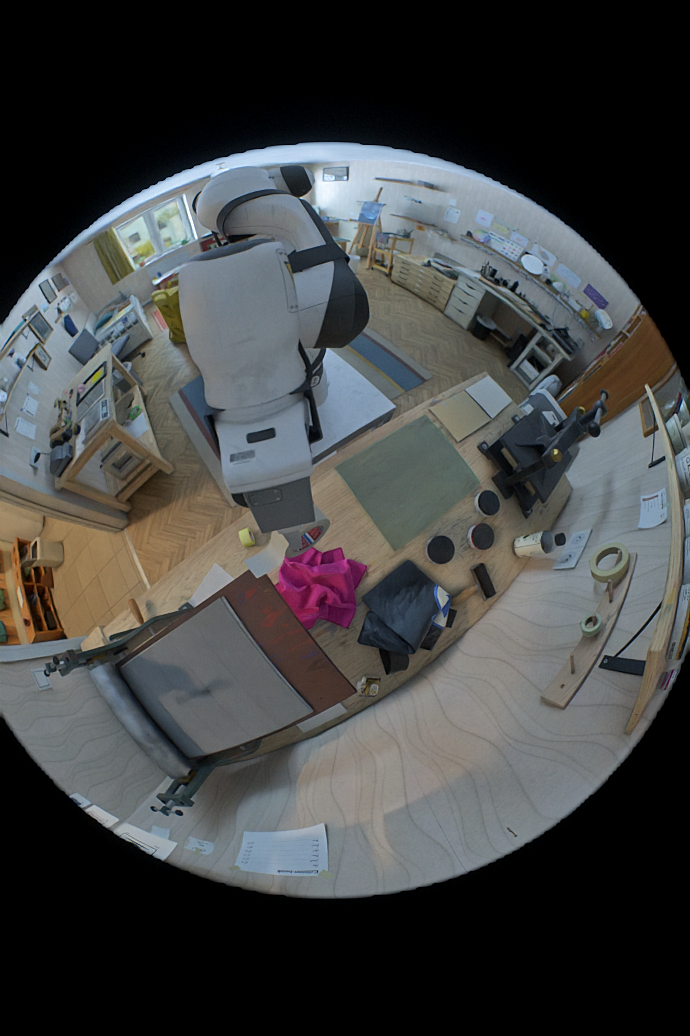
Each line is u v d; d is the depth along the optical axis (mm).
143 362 1871
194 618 383
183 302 92
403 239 1539
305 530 360
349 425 682
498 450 653
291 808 238
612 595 211
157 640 380
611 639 162
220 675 363
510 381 1833
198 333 109
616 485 393
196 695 350
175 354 1863
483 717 276
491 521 653
